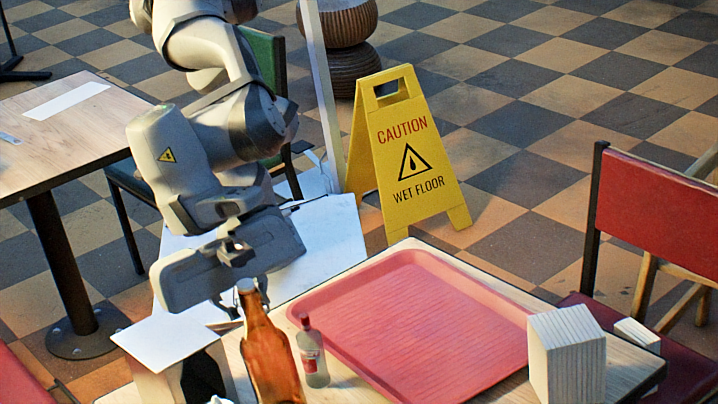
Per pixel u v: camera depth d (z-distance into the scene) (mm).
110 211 3616
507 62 4346
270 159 2900
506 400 1453
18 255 3405
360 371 1545
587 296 2070
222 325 1848
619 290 2737
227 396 1497
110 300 3076
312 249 2040
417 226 3230
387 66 4500
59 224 2737
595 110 3796
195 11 1510
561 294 2769
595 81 4034
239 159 1354
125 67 4962
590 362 1372
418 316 1682
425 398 1484
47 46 5432
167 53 1518
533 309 1652
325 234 2087
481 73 4279
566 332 1379
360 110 3087
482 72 4287
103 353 2812
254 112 1335
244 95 1360
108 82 2912
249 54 1454
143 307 3017
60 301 3105
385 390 1493
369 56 4203
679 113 3662
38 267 3315
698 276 1984
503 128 3776
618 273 2813
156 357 1432
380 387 1501
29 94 2913
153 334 1487
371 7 4107
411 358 1580
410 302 1723
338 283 1785
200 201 1276
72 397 2054
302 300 1752
